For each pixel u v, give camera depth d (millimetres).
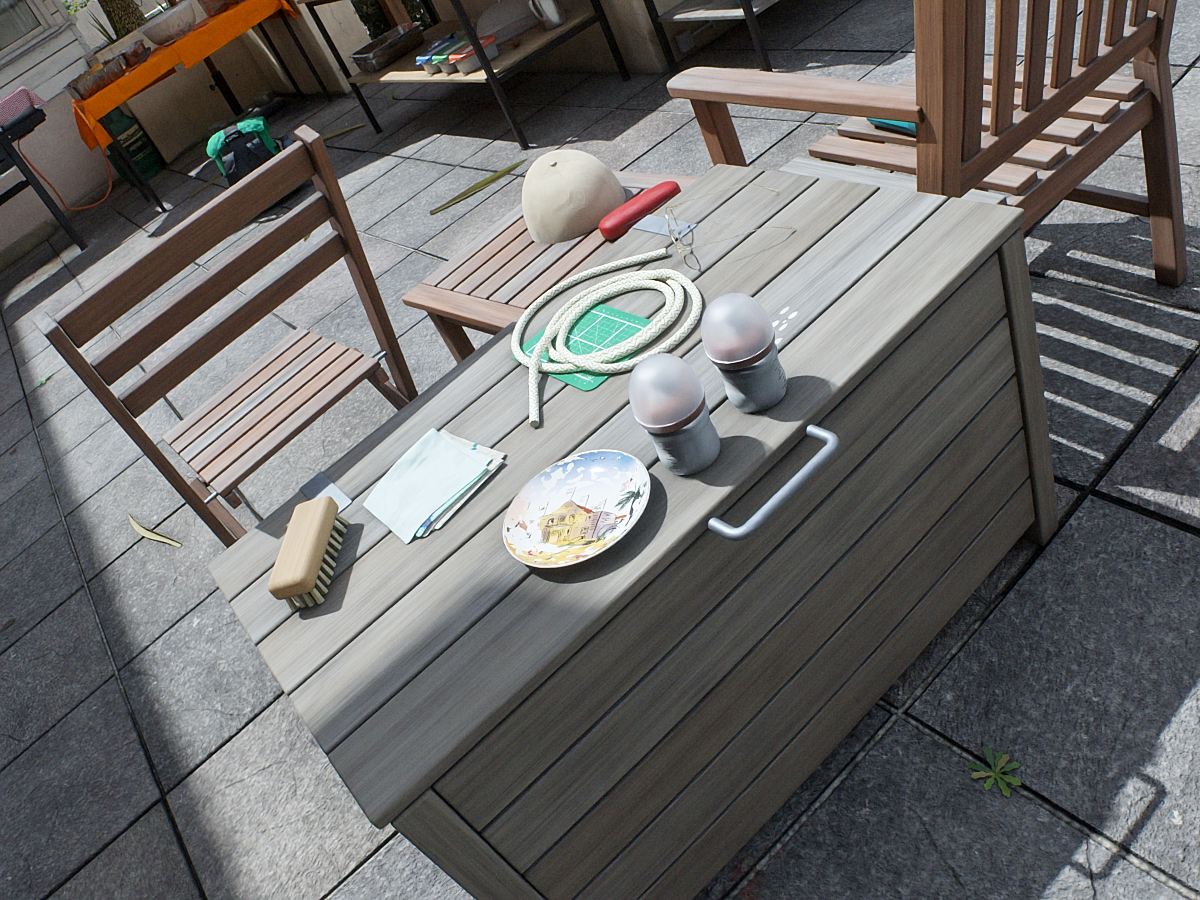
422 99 4661
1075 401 1516
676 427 875
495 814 850
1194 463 1329
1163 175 1486
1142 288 1646
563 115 3588
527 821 878
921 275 1015
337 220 1318
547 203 1652
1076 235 1835
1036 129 1248
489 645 859
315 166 1234
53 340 1063
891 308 993
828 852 1137
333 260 1366
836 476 986
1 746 1991
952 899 1034
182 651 1984
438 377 2428
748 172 1362
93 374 1136
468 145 3773
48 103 6154
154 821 1631
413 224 3339
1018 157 1368
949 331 1026
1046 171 1338
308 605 1003
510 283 1629
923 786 1151
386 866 1376
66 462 3050
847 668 1125
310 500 1074
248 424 1583
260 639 1001
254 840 1510
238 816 1564
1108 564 1271
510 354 1237
